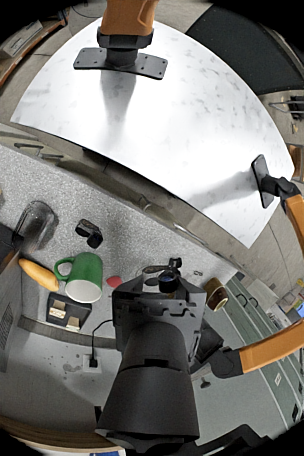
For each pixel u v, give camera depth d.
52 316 0.425
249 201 0.379
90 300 0.277
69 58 0.106
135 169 0.279
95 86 0.169
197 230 1.497
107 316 0.474
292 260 2.984
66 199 0.252
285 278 3.625
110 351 0.528
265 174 0.329
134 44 0.072
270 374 0.215
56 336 0.433
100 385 0.348
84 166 0.723
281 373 0.219
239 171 0.322
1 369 0.119
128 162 0.269
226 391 0.261
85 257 0.297
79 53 0.100
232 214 0.389
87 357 0.436
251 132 0.265
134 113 0.218
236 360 0.159
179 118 0.236
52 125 0.192
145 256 0.361
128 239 0.327
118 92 0.187
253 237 0.469
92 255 0.312
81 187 0.249
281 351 0.112
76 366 0.377
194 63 0.154
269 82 0.288
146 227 0.321
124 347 0.122
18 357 0.252
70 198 0.254
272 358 0.116
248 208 0.392
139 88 0.188
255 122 0.248
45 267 0.318
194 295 0.138
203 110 0.229
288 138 1.060
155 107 0.217
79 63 0.119
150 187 1.171
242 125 0.253
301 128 0.952
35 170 0.207
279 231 1.948
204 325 0.270
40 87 0.131
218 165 0.305
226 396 0.243
